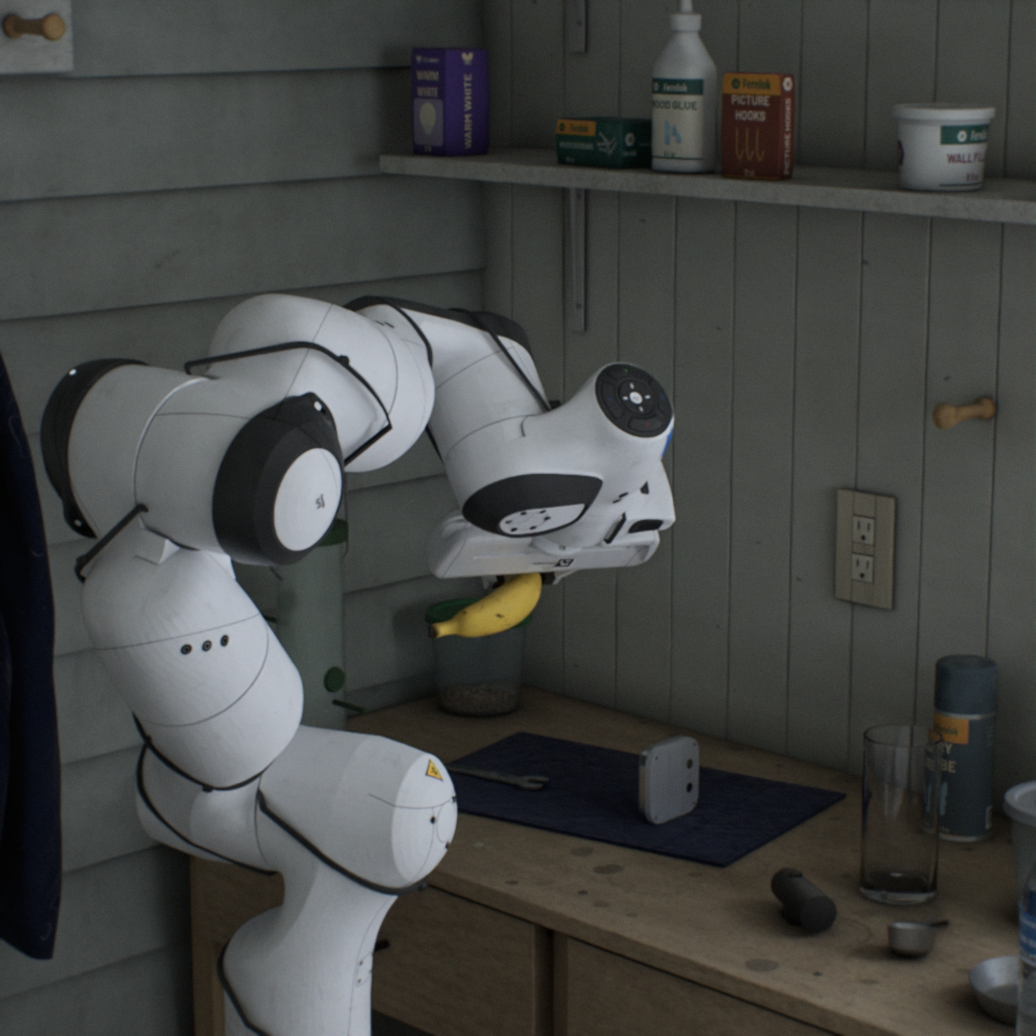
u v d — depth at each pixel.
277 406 1.661
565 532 2.116
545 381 2.890
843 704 2.646
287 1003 1.891
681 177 2.428
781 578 2.681
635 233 2.758
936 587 2.537
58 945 2.651
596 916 2.246
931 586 2.542
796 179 2.389
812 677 2.671
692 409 2.736
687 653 2.794
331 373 1.733
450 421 2.021
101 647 1.696
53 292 2.526
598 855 2.401
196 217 2.643
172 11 2.581
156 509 1.665
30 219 2.504
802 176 2.425
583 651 2.911
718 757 2.702
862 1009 2.043
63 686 2.612
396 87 2.808
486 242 2.926
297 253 2.738
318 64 2.716
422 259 2.862
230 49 2.634
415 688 2.964
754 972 2.119
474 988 2.366
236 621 1.716
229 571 1.746
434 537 2.185
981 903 2.276
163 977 2.761
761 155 2.378
